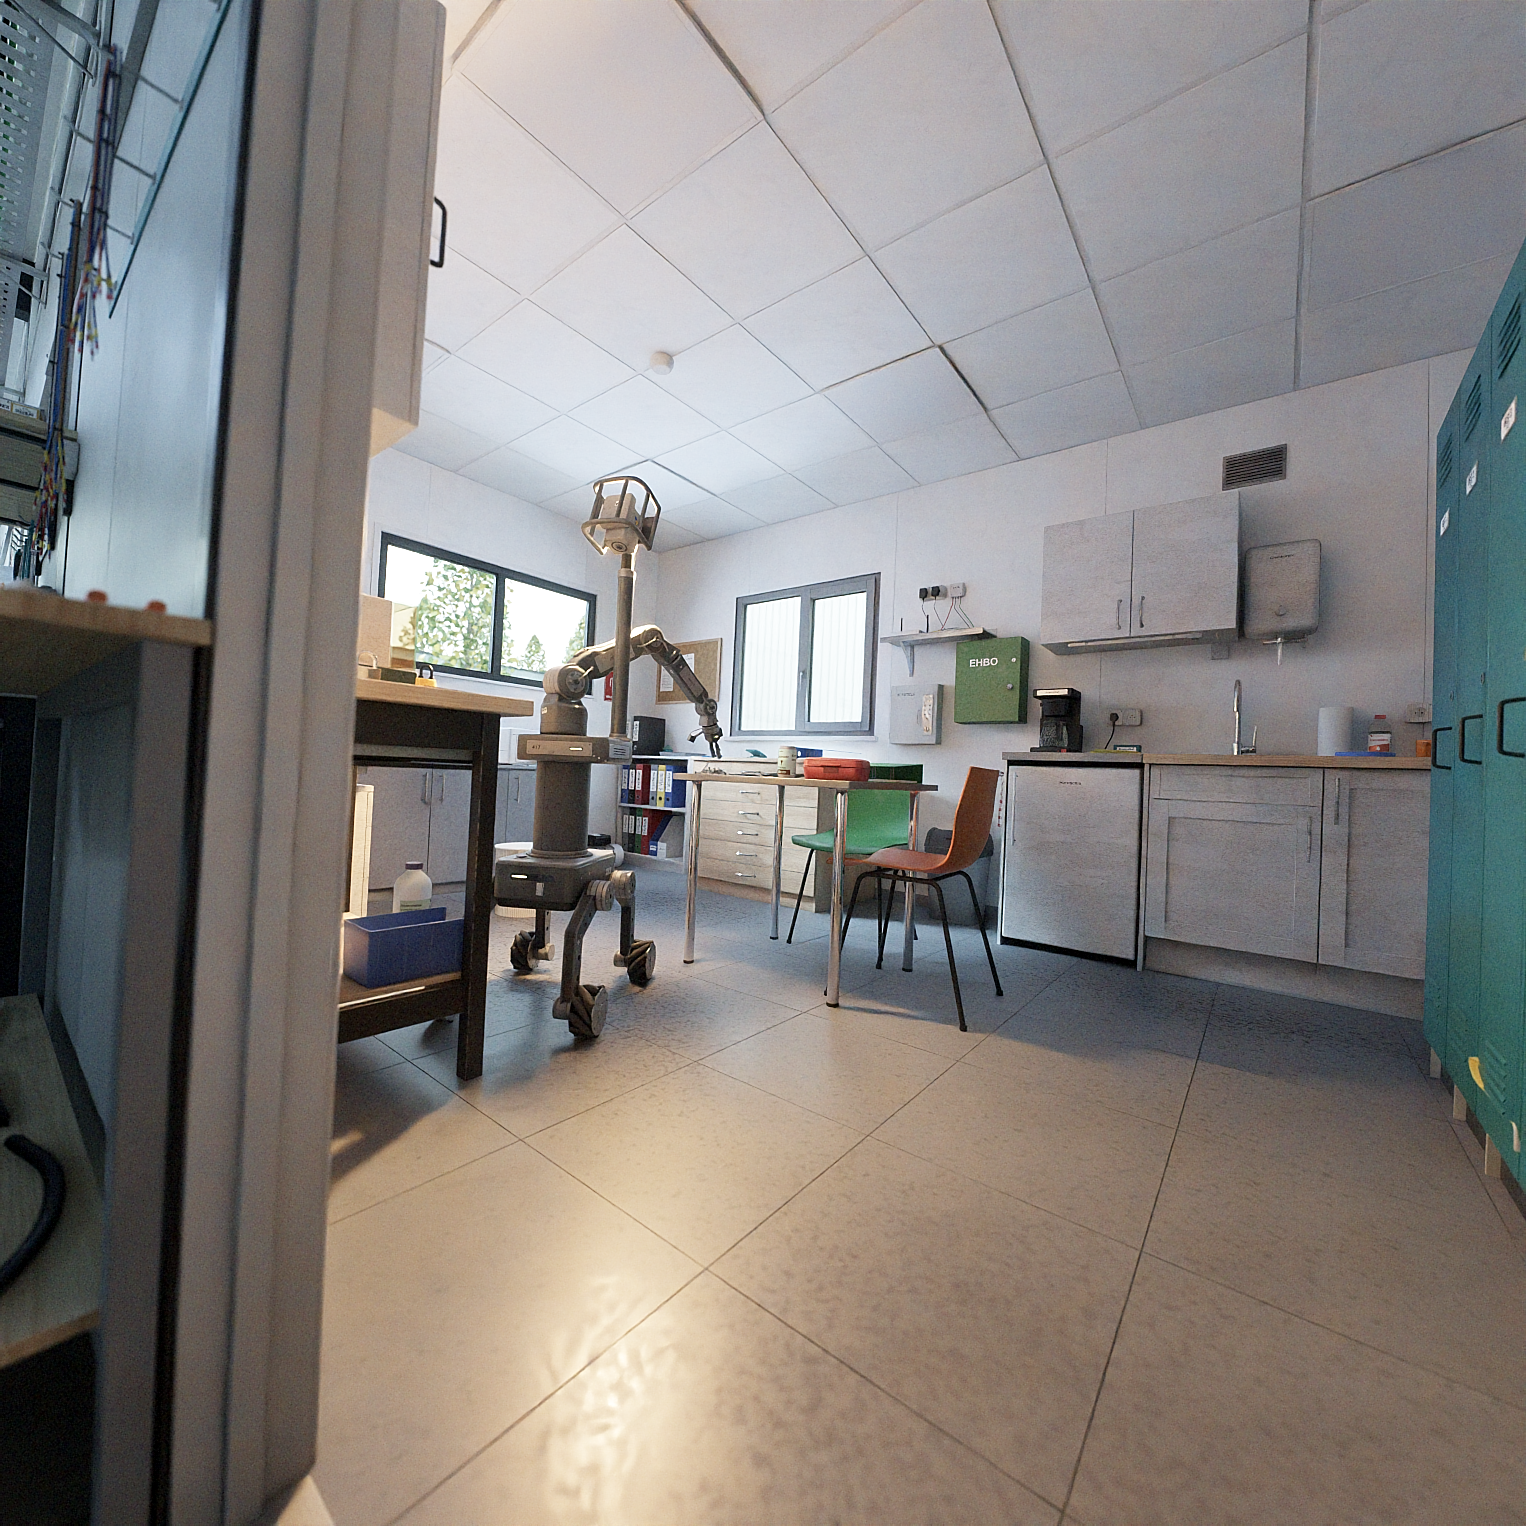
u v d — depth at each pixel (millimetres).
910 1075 1649
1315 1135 1430
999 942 3064
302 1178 651
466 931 1532
